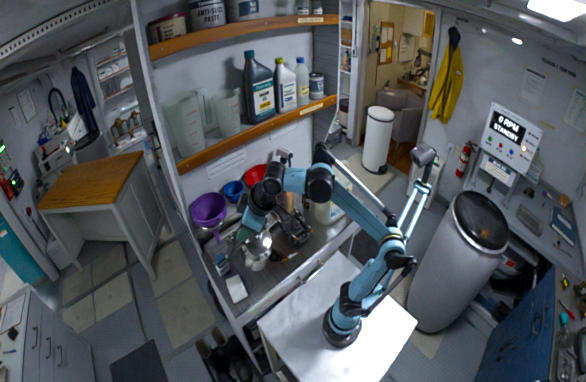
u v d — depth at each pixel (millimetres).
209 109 747
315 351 775
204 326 1679
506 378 704
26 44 404
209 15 545
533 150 867
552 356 453
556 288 650
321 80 950
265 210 531
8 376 467
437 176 2174
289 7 816
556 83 945
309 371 721
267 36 822
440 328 1348
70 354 1029
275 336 828
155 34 492
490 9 688
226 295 870
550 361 446
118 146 3880
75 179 1664
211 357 1224
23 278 1551
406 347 1430
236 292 854
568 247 798
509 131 982
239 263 978
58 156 2011
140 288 1901
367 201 2610
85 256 2134
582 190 886
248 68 738
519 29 861
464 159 1954
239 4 588
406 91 3251
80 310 1634
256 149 1032
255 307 865
